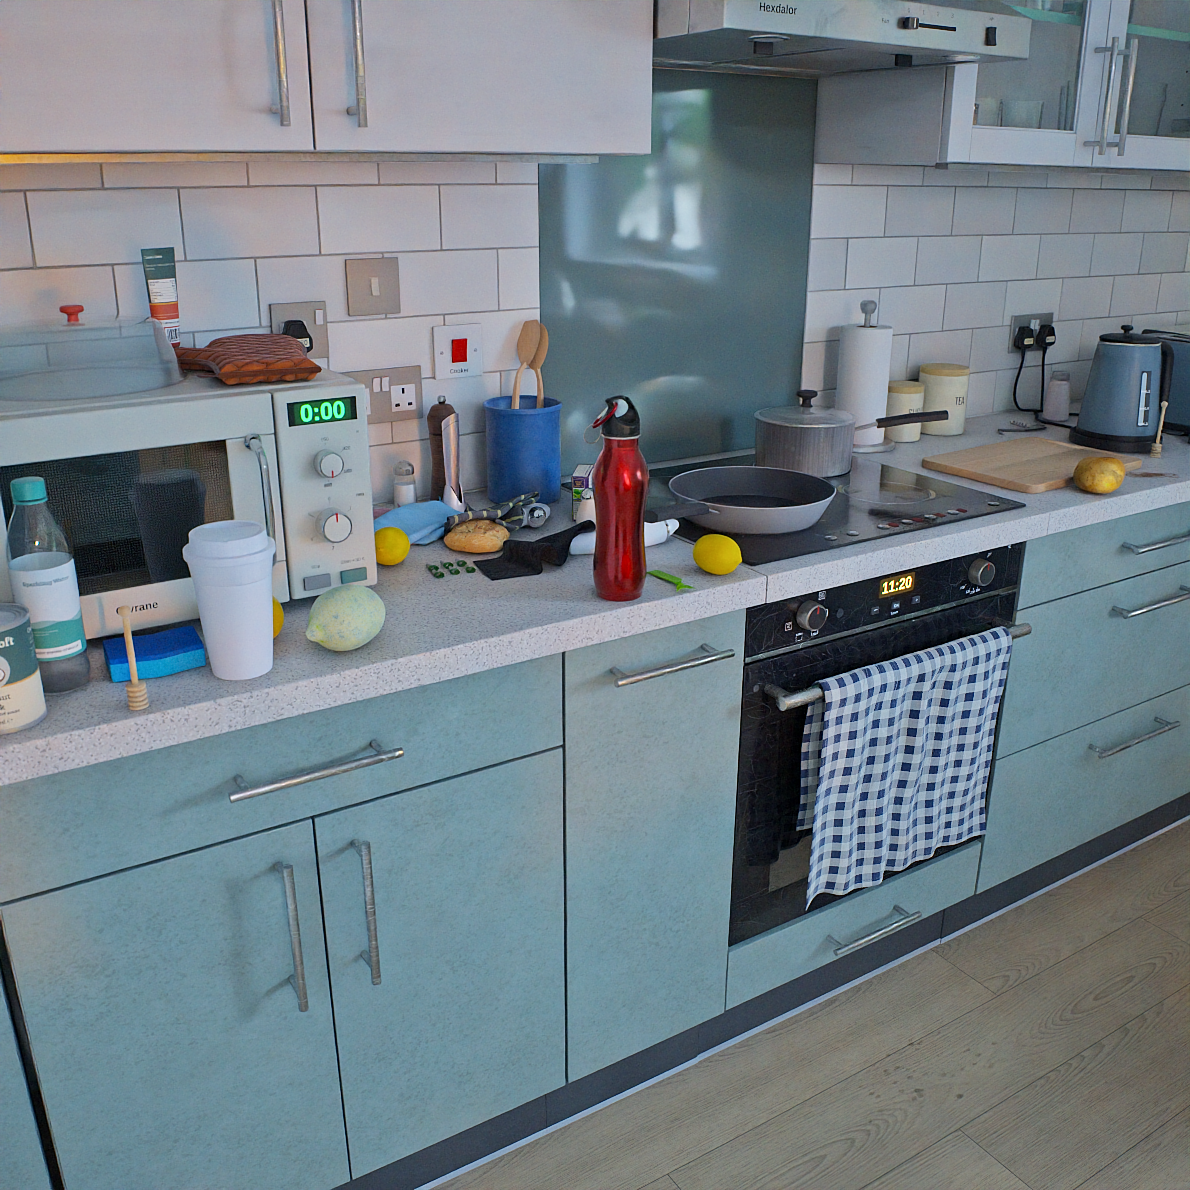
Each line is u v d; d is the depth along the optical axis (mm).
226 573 1170
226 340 1532
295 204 1663
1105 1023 2019
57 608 1155
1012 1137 1775
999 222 2462
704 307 2112
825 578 1609
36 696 1119
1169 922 2297
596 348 2014
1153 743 2339
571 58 1484
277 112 1292
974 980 2135
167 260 1491
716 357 2161
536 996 1600
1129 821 2517
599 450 2081
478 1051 1572
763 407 2259
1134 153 2148
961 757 1862
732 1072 1917
